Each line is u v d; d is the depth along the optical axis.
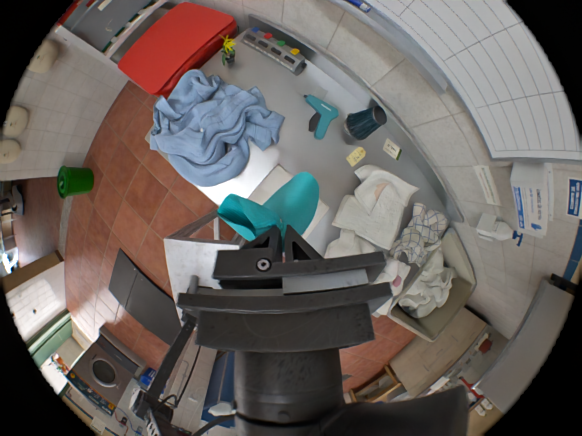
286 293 0.080
